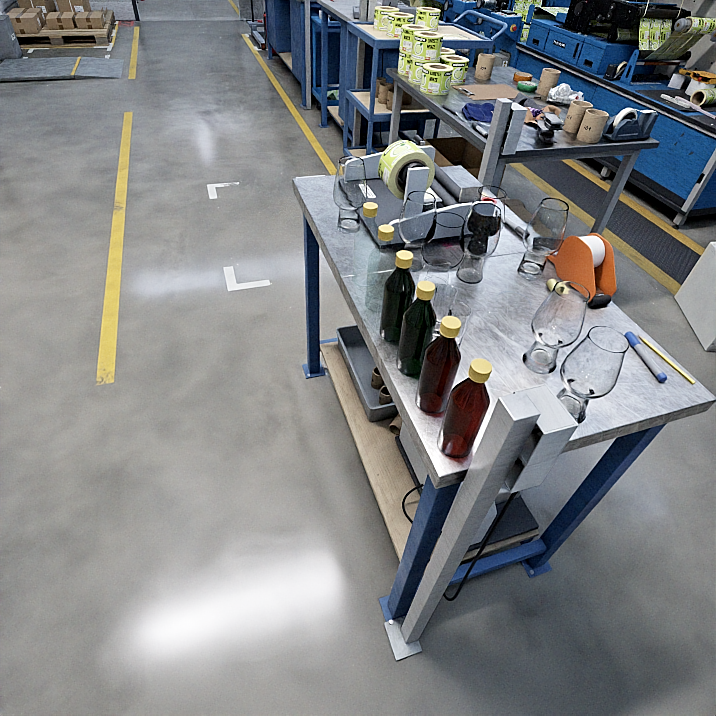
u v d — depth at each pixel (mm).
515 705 1212
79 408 1814
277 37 5287
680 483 1731
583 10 3641
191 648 1262
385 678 1240
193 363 2022
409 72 2327
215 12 7968
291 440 1769
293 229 2876
